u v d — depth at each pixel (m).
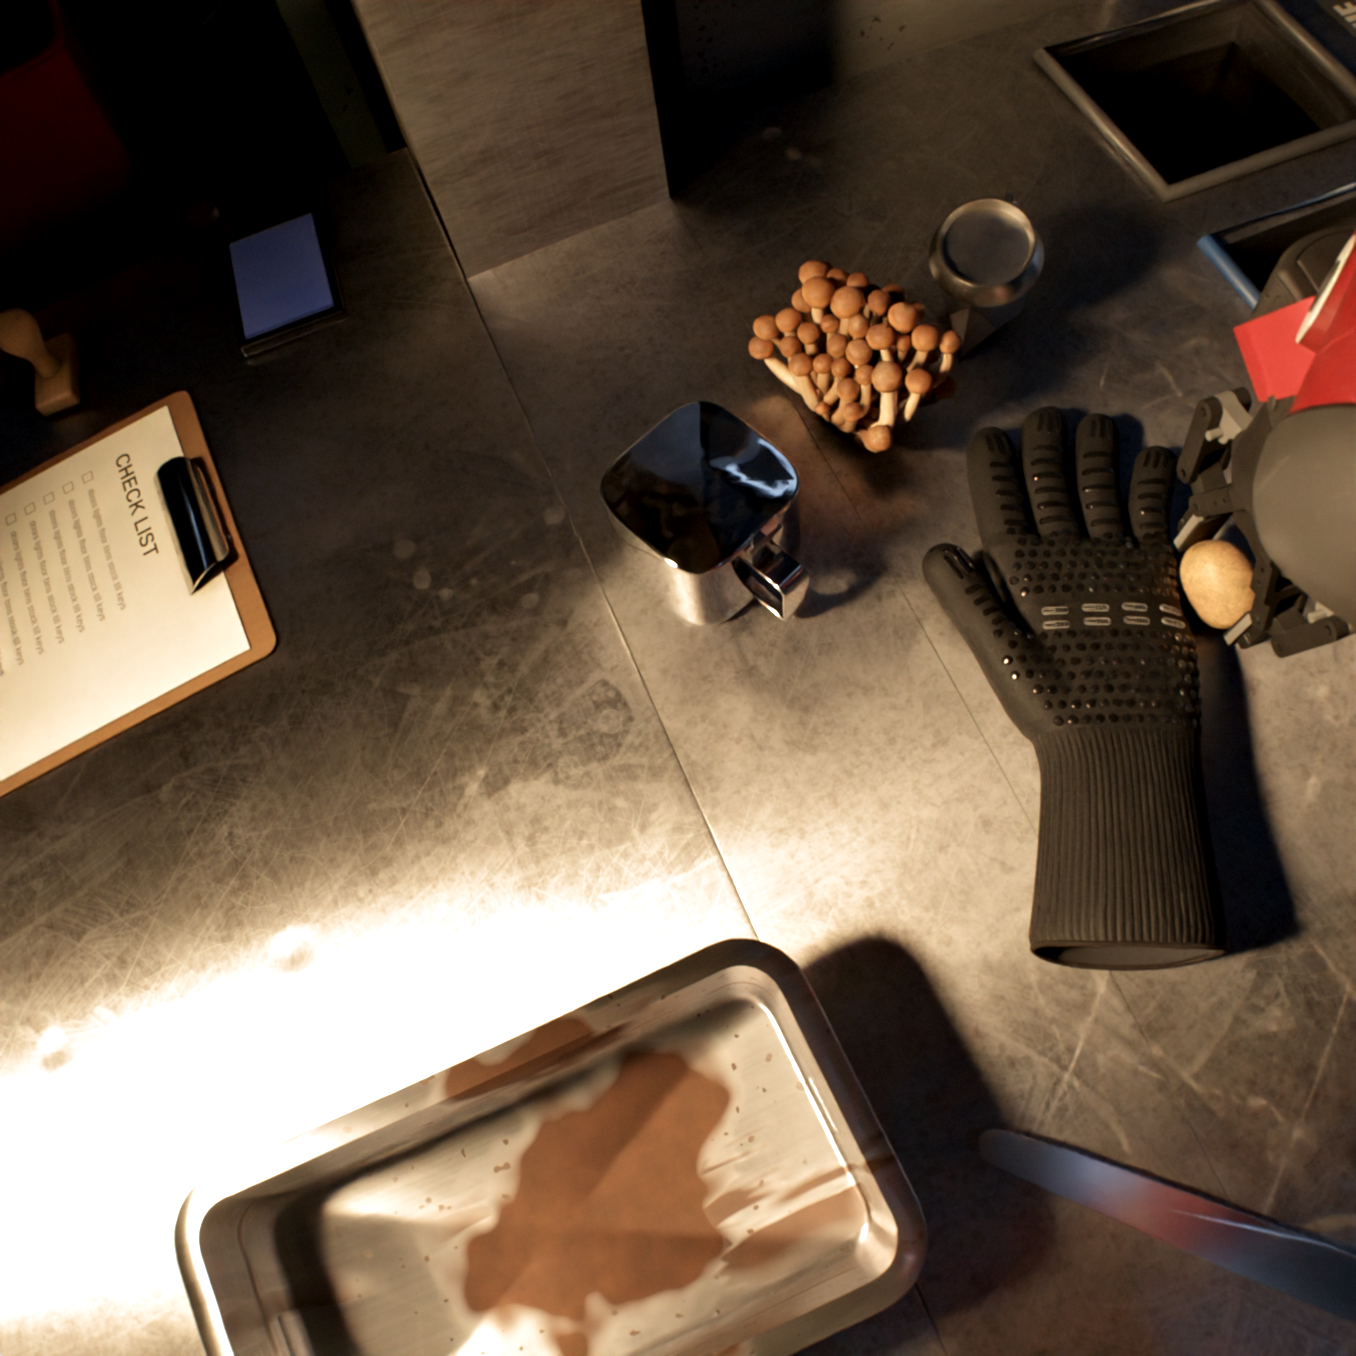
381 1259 0.523
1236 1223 0.484
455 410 0.708
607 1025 0.496
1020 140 0.749
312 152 2.095
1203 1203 0.489
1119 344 0.677
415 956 0.581
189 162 0.883
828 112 0.776
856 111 0.774
